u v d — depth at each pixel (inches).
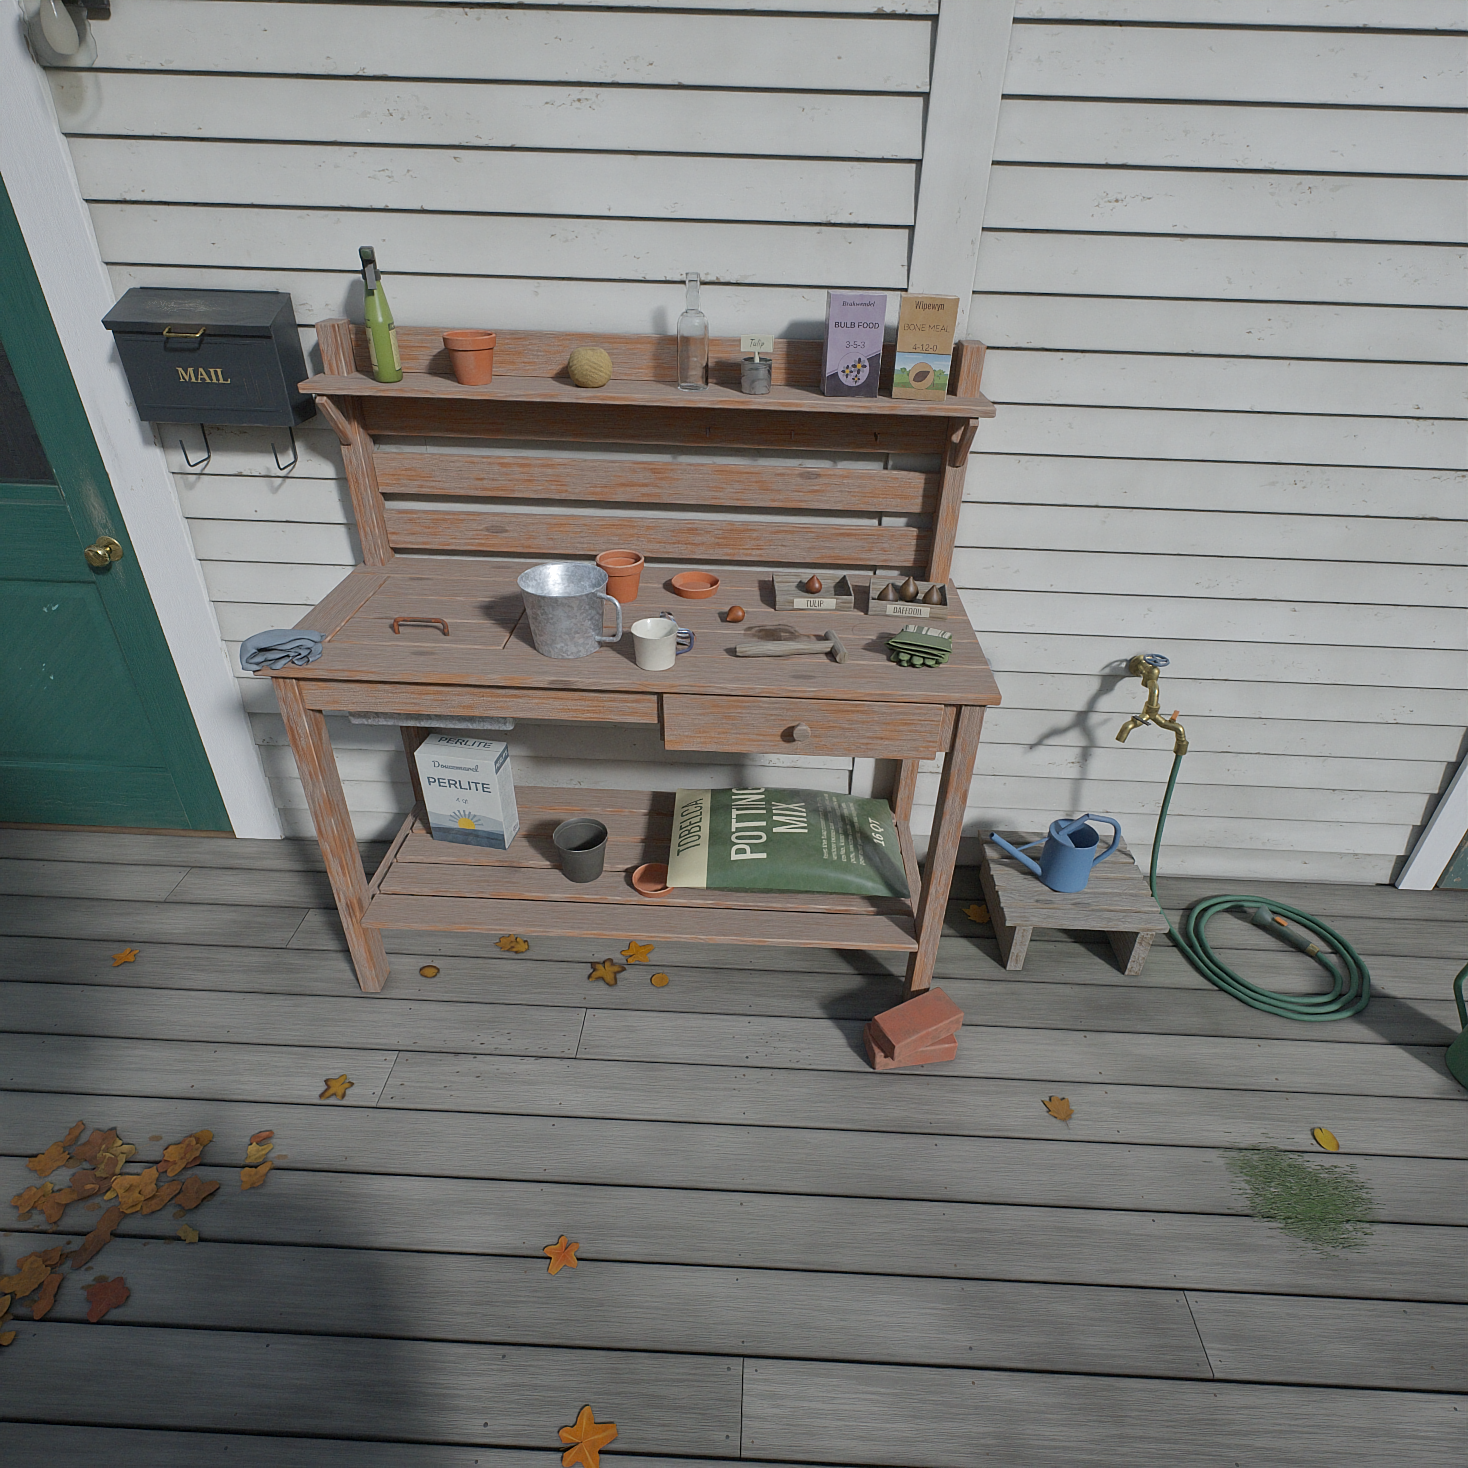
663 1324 61.60
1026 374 74.85
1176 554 82.89
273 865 100.28
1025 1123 75.42
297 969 87.61
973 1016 84.88
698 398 70.16
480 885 84.54
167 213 70.79
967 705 66.27
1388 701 90.18
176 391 73.48
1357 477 78.50
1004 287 71.21
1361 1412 58.27
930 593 75.85
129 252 72.11
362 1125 73.66
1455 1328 62.72
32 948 89.01
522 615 74.99
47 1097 75.07
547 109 66.21
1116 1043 82.69
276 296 72.63
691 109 65.92
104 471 81.84
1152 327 72.55
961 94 64.47
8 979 85.67
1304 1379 59.79
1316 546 81.74
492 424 76.96
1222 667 88.65
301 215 70.55
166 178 69.34
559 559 85.00
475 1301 62.52
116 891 96.15
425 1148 72.10
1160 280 70.67
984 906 97.41
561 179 68.53
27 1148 71.20
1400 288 70.38
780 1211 68.50
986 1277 64.93
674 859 82.53
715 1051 80.78
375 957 83.99
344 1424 56.27
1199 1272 65.47
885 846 84.82
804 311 72.87
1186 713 91.43
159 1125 73.19
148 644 91.38
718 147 66.88
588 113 66.23
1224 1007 86.61
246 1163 70.66
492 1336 60.68
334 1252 65.06
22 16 63.96
